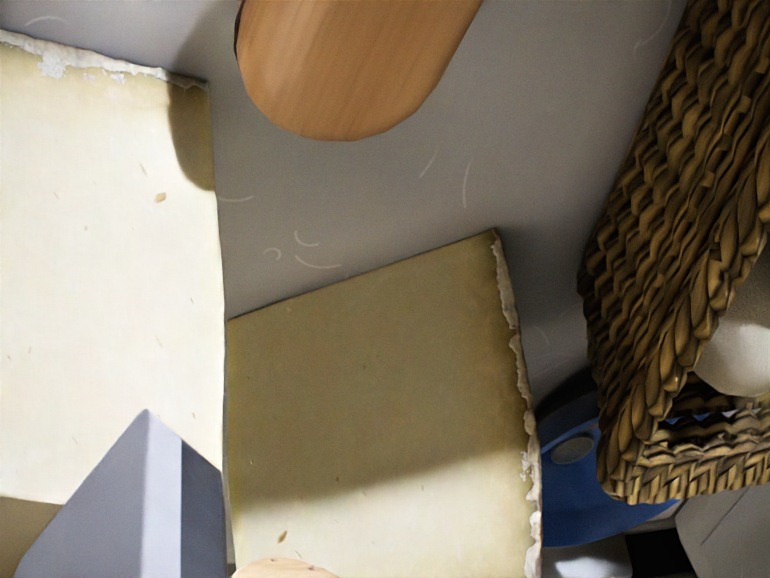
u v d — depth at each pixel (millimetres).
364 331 418
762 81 300
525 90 372
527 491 376
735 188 313
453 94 367
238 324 431
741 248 314
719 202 329
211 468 79
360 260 423
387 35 279
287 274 421
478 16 343
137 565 65
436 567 371
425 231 418
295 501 393
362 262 425
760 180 295
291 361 419
